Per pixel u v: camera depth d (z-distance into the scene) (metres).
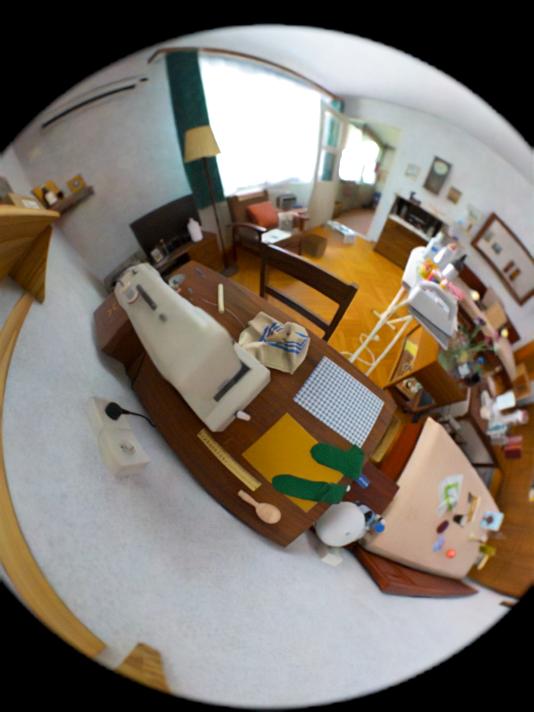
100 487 0.118
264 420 0.408
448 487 0.402
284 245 1.381
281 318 0.519
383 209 1.467
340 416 0.405
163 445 0.386
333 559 0.281
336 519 0.327
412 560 0.260
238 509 0.319
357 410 0.409
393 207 1.212
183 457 0.368
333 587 0.159
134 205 0.645
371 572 0.227
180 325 0.184
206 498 0.325
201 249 1.175
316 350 0.477
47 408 0.102
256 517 0.310
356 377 0.444
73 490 0.073
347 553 0.389
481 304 1.002
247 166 0.978
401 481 0.542
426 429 0.630
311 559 0.277
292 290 1.545
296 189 1.640
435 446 0.524
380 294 1.568
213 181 0.795
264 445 0.384
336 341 1.327
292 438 0.390
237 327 0.510
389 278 1.711
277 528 0.296
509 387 0.979
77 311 0.333
